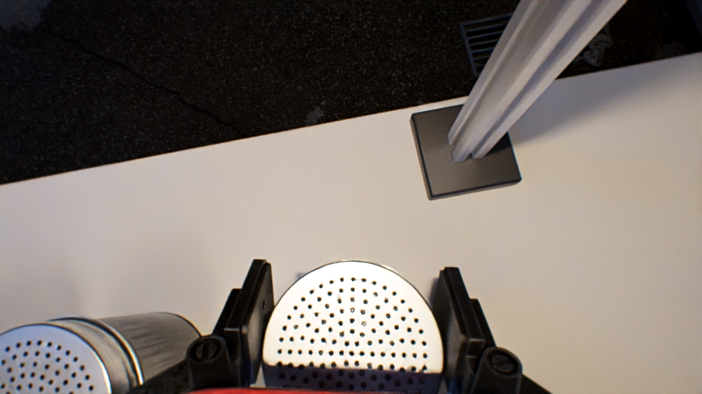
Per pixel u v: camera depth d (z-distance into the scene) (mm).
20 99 1267
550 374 224
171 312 243
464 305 135
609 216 243
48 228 260
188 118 1219
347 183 257
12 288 252
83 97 1257
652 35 1204
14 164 1213
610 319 229
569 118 260
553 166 253
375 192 255
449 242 244
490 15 1250
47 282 252
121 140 1213
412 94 1199
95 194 264
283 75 1238
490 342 130
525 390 115
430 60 1223
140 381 160
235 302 133
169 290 247
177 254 252
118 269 251
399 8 1274
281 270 246
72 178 268
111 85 1262
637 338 226
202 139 1200
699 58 265
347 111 1197
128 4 1333
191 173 264
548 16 115
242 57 1261
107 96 1253
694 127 254
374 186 256
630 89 262
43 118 1246
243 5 1308
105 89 1259
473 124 197
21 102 1264
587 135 256
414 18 1262
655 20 1215
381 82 1214
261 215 255
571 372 224
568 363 225
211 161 266
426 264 242
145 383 113
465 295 139
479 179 241
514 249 241
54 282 252
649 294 231
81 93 1260
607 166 251
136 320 197
